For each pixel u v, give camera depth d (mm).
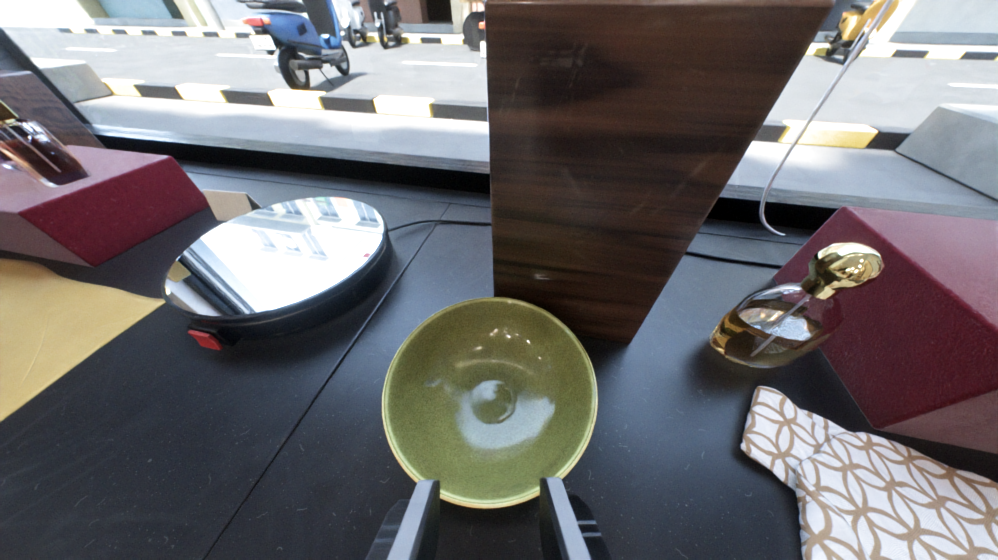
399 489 193
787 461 200
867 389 227
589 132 152
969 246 226
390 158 508
